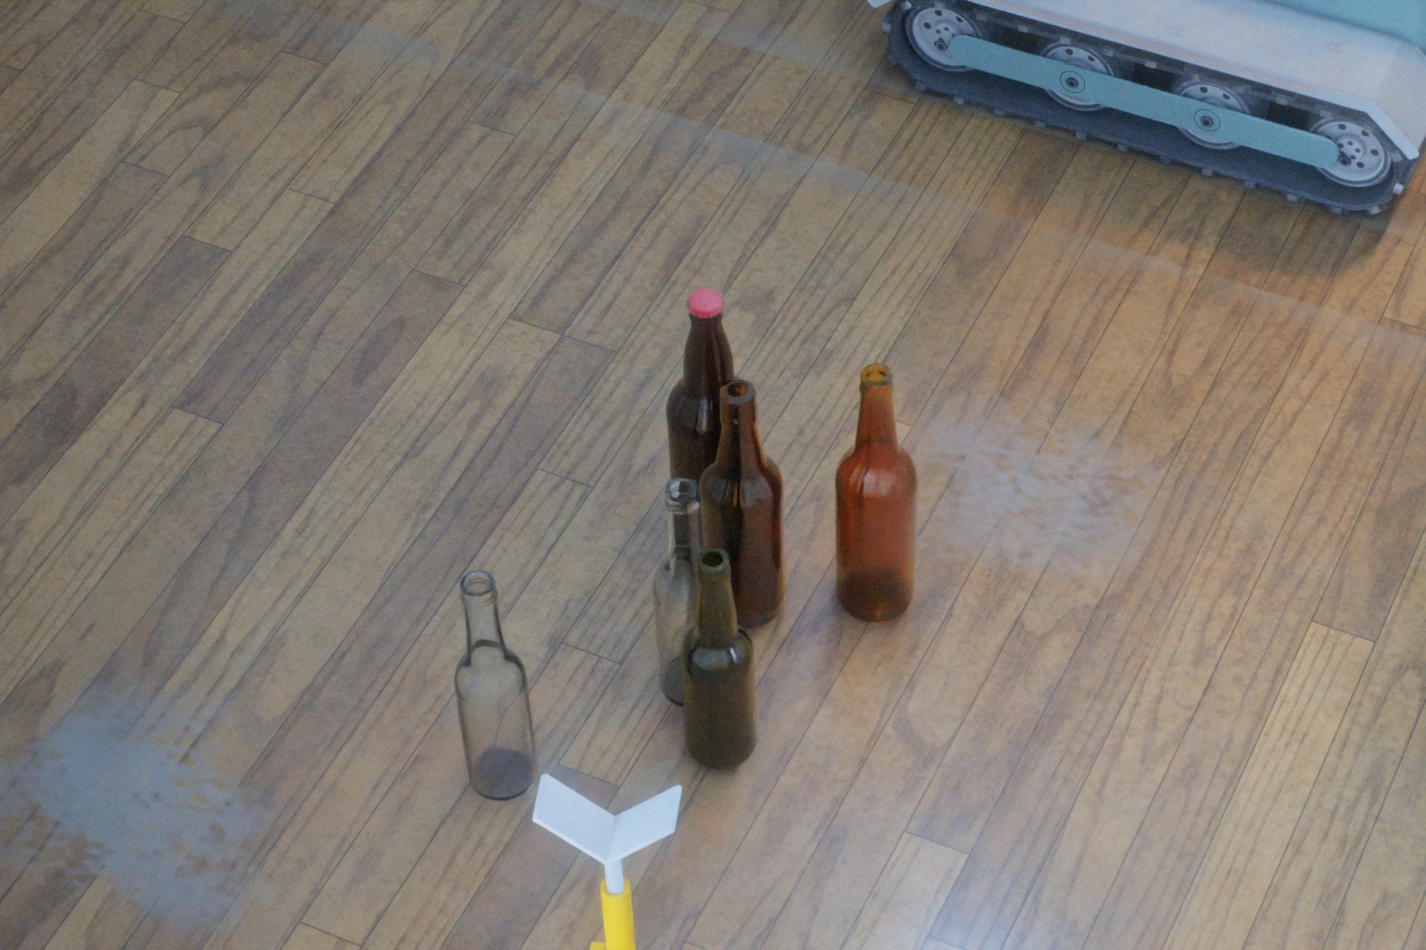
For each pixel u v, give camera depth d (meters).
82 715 2.611
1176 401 2.833
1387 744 2.563
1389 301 2.915
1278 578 2.687
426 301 2.941
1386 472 2.768
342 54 3.189
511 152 3.081
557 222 3.011
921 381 2.856
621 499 2.765
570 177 3.055
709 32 3.201
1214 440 2.799
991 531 2.729
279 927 2.463
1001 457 2.790
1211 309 2.912
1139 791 2.536
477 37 3.203
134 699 2.622
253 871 2.500
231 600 2.694
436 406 2.847
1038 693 2.607
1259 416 2.818
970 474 2.776
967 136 3.084
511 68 3.168
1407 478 2.763
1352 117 2.909
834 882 2.482
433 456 2.805
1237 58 2.912
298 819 2.534
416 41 3.201
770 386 2.856
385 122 3.116
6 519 2.764
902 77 3.146
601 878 2.489
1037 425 2.816
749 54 3.176
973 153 3.066
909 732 2.582
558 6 3.234
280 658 2.649
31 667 2.648
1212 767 2.551
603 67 3.166
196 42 3.208
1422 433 2.800
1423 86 2.921
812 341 2.894
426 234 3.003
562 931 2.455
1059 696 2.605
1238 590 2.679
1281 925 2.445
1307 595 2.674
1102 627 2.654
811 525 2.740
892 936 2.446
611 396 2.851
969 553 2.714
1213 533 2.724
